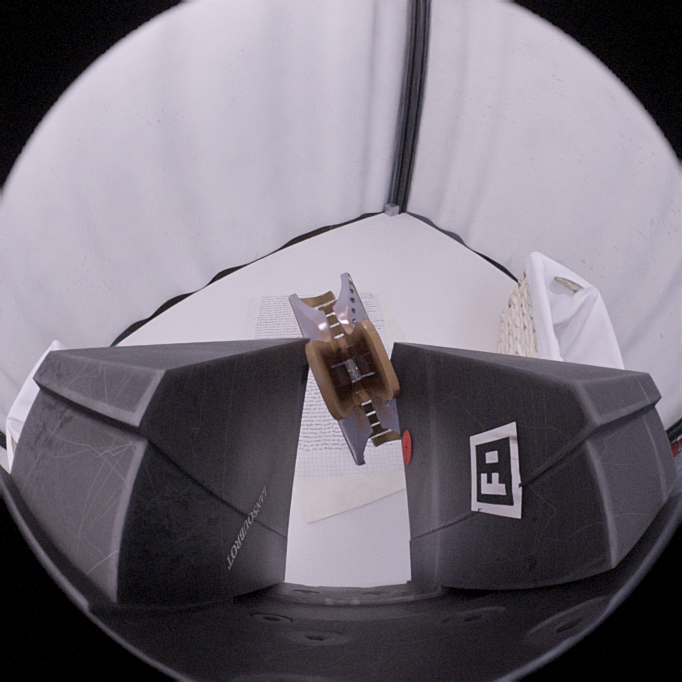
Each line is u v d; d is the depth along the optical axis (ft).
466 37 0.538
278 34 0.500
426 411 0.196
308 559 0.643
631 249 0.683
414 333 1.238
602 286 0.992
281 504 0.169
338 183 1.586
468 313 1.341
